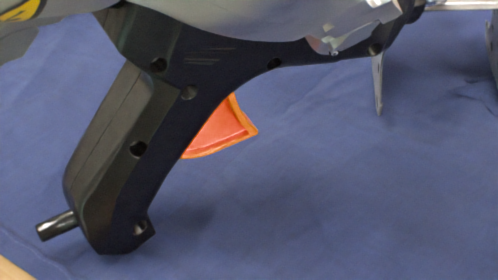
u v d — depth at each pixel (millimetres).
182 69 432
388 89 547
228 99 468
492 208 494
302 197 501
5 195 506
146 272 475
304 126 531
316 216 494
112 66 563
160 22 416
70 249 484
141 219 473
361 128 529
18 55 354
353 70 556
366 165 513
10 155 523
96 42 575
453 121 531
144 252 482
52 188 508
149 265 477
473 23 578
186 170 513
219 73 442
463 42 569
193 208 498
